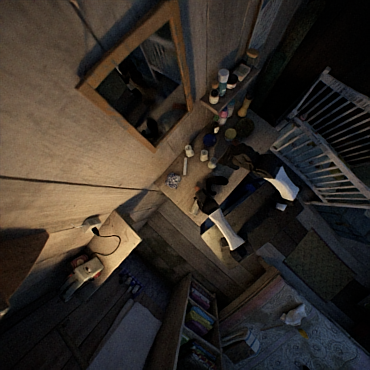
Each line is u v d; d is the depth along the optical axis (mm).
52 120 201
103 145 354
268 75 844
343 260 1344
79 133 269
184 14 222
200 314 1118
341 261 1345
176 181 862
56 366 507
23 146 184
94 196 482
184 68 323
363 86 672
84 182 391
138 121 364
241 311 1094
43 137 206
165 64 279
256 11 356
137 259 1672
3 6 111
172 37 230
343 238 1363
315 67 759
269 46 637
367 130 797
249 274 1549
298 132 1142
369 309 1215
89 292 702
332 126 993
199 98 566
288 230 1506
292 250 1482
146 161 623
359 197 743
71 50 151
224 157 575
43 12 122
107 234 694
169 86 348
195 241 1673
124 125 325
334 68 696
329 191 1070
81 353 534
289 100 1176
